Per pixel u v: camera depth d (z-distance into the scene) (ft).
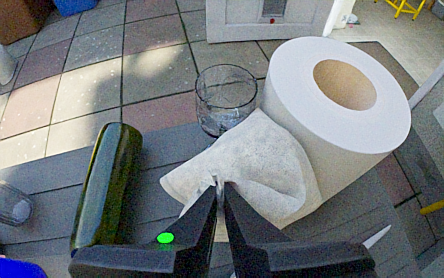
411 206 2.896
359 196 1.126
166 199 1.112
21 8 4.369
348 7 4.739
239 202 0.320
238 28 4.399
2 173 1.145
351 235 1.028
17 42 5.153
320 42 0.810
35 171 1.157
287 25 4.472
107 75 4.190
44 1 5.424
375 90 0.687
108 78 4.143
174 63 4.344
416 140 3.034
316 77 0.831
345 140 0.578
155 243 0.226
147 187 1.141
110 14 5.530
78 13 5.724
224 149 0.513
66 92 3.974
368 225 1.051
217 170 0.415
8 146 3.317
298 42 0.799
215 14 4.032
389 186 3.082
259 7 4.044
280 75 0.696
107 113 3.695
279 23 4.431
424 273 1.833
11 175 1.133
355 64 0.753
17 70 4.430
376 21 5.889
